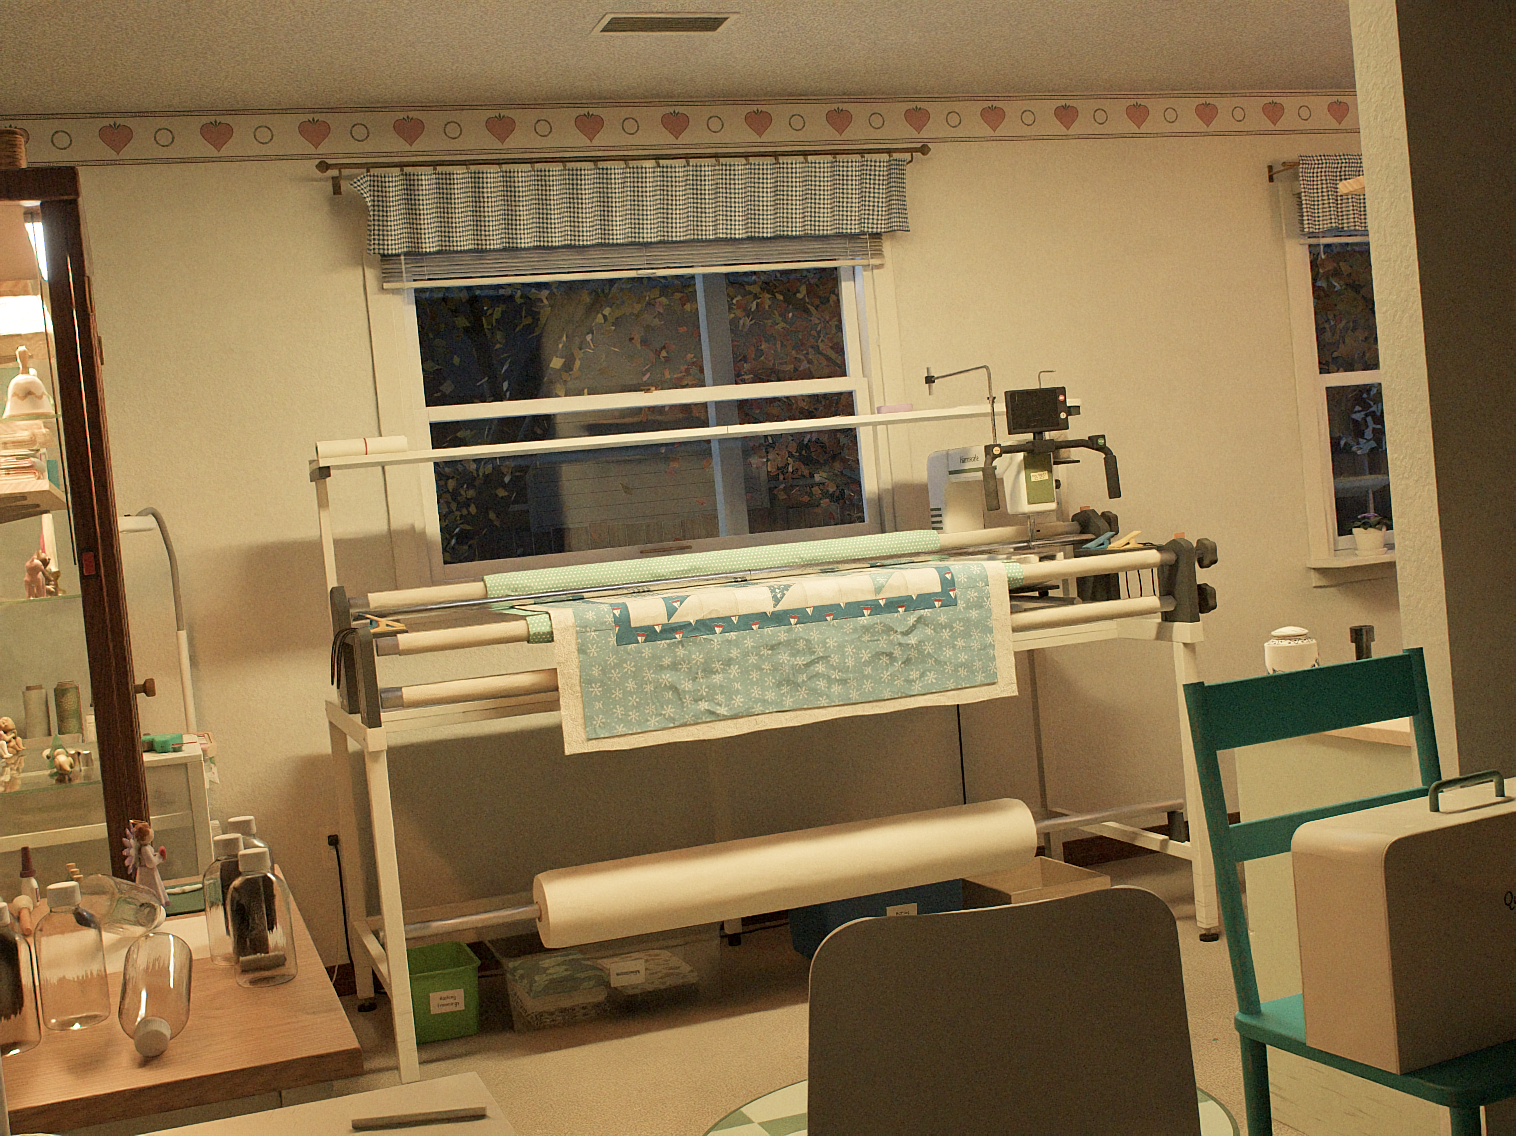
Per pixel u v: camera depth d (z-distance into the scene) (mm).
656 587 4367
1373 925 2083
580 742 3894
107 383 4543
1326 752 2961
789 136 5143
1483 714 2572
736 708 4004
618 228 4850
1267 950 3181
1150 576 5539
